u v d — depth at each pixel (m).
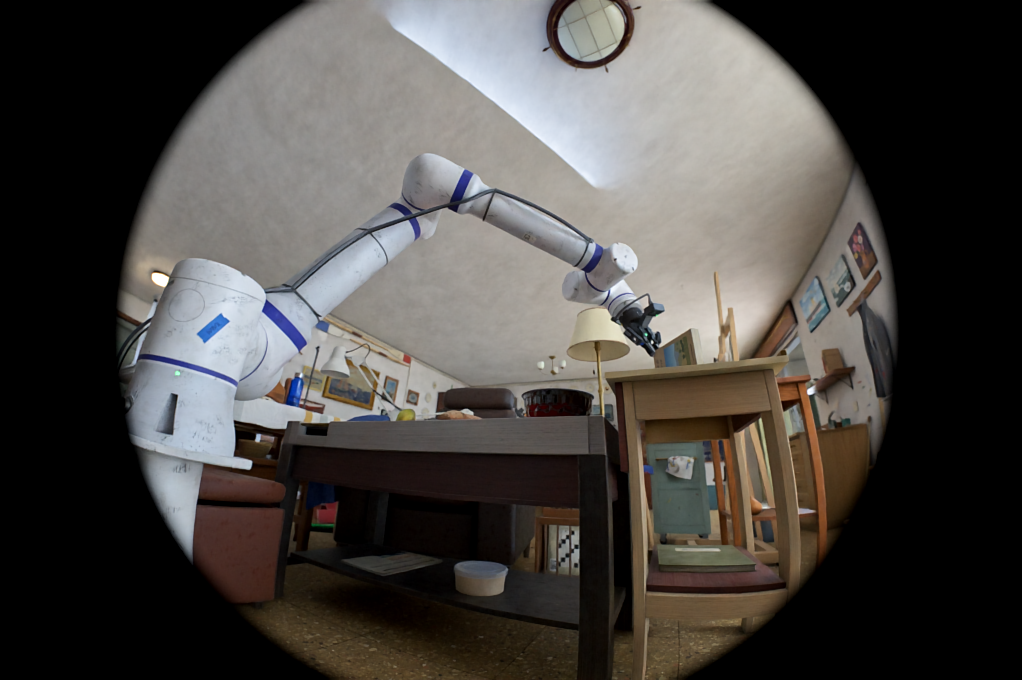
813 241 2.740
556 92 1.803
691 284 3.555
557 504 0.733
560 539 1.445
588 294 1.051
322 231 3.001
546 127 2.015
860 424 2.236
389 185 2.493
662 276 3.450
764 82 1.576
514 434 0.812
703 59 1.537
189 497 0.404
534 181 2.417
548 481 0.760
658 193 2.444
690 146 2.049
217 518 0.755
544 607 0.758
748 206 2.468
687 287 3.614
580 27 1.403
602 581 0.618
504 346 5.501
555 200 2.577
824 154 1.912
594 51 1.507
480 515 1.404
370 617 0.929
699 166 2.184
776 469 0.606
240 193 2.536
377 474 0.954
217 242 3.142
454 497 0.835
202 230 2.956
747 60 1.483
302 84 1.743
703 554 0.776
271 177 2.397
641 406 0.730
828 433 2.341
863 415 2.297
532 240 0.917
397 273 3.622
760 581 0.547
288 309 0.679
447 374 7.175
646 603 0.580
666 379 0.730
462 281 3.717
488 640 0.850
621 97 1.799
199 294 0.452
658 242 2.962
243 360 0.518
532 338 5.136
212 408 0.438
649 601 0.579
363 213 2.779
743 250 2.965
